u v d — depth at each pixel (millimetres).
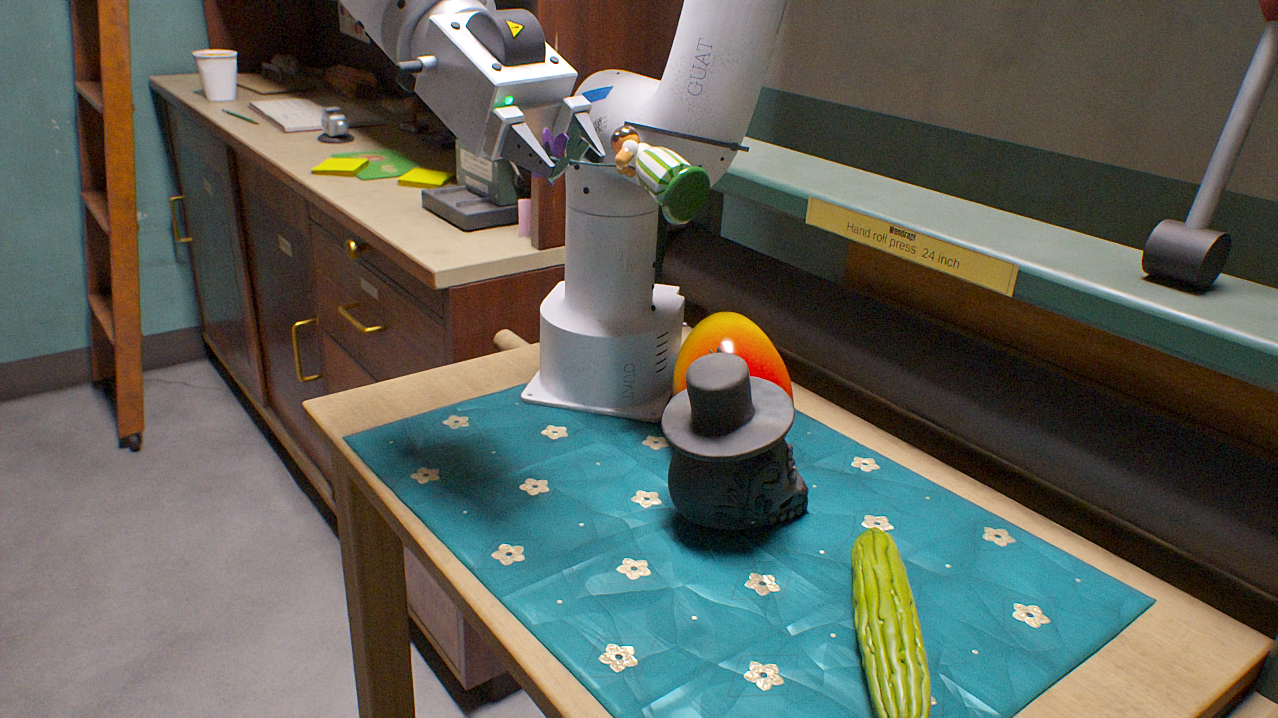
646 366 809
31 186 2379
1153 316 582
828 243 1256
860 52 1144
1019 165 1008
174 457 2308
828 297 852
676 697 524
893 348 785
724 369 618
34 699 1602
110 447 2338
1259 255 841
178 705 1601
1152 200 905
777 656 557
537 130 588
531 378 879
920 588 619
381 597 942
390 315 1439
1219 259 600
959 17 1026
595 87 733
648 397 826
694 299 989
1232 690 562
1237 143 580
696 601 599
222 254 2311
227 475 2245
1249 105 573
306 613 1820
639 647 559
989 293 1043
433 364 1342
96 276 2450
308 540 2028
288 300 1979
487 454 750
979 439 733
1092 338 958
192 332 2759
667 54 1301
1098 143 935
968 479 747
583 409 819
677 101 644
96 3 2224
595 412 817
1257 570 584
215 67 2122
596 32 1221
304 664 1698
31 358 2531
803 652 561
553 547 644
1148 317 585
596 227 768
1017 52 982
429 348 1340
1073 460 666
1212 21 830
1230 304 585
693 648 560
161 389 2623
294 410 2152
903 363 775
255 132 1888
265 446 2370
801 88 1233
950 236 694
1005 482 746
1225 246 598
